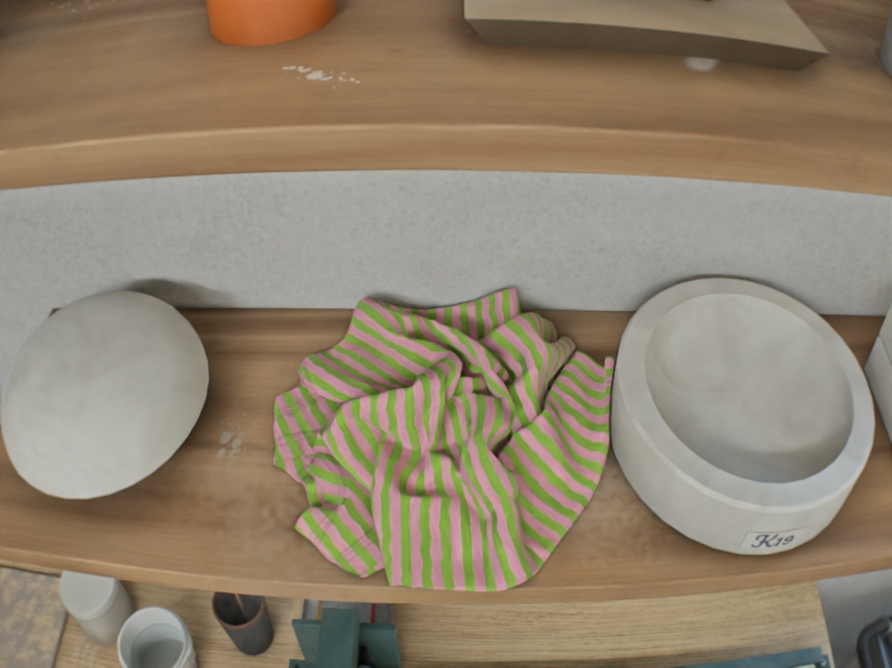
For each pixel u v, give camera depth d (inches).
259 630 36.81
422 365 24.68
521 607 40.85
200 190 24.81
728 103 13.05
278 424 24.16
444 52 14.16
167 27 15.74
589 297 27.64
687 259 26.38
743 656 37.87
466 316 27.28
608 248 26.18
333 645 29.40
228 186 24.72
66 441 20.07
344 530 20.98
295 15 14.49
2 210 25.13
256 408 24.79
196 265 26.92
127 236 26.04
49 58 15.20
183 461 23.25
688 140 12.26
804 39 13.88
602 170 12.73
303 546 21.28
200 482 22.71
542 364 23.72
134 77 14.01
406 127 12.30
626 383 22.28
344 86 13.23
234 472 23.01
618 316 27.71
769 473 21.74
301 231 25.93
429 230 25.85
